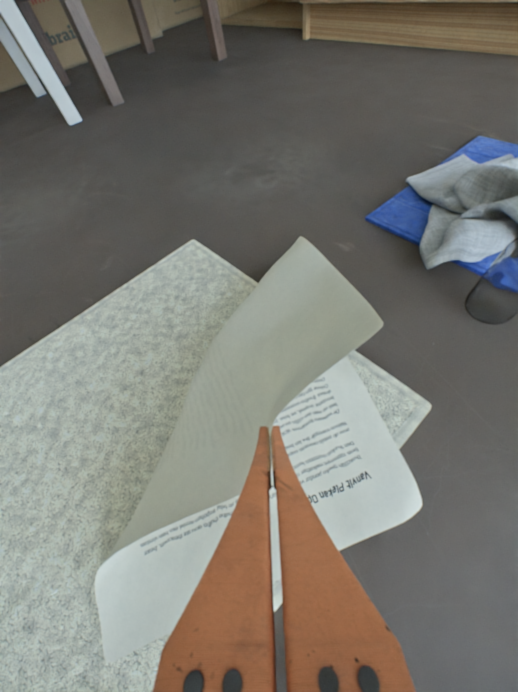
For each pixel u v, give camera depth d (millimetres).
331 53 730
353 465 181
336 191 377
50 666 154
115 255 365
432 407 207
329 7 755
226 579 76
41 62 604
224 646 63
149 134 586
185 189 436
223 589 74
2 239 429
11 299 345
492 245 257
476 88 496
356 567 163
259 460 118
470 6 562
